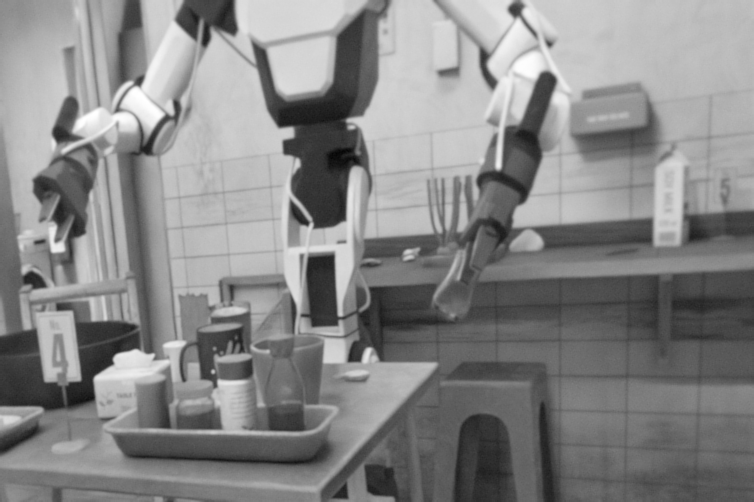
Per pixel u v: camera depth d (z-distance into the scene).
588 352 2.560
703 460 2.476
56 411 1.386
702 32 2.237
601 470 2.622
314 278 1.762
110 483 1.043
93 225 6.588
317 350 1.137
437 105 2.606
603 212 2.452
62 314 1.119
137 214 4.746
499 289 2.644
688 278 2.386
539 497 2.362
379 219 2.777
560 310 2.571
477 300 2.685
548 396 2.548
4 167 3.660
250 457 1.009
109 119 1.580
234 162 2.982
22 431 1.223
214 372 1.313
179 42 1.732
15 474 1.117
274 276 2.969
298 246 1.796
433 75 2.591
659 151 2.348
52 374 1.147
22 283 3.782
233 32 1.771
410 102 2.643
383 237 2.770
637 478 2.576
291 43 1.594
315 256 1.744
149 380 1.072
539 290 2.587
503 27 1.493
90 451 1.138
